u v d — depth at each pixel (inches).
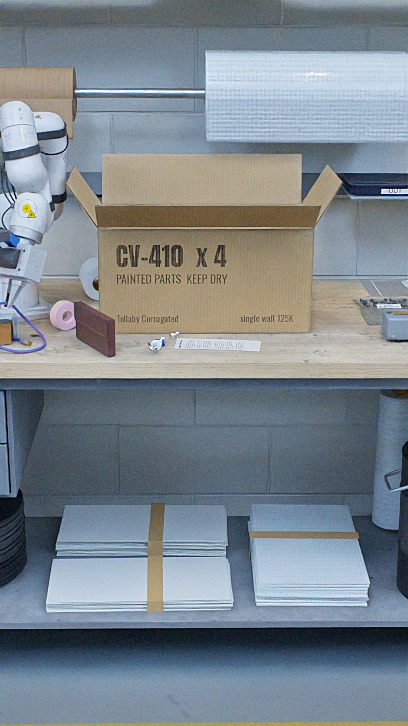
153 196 112.39
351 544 120.51
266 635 122.80
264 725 108.25
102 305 105.23
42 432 131.93
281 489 135.02
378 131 110.20
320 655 119.32
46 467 133.39
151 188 112.29
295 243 104.03
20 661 117.88
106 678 115.18
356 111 109.53
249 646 120.79
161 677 115.42
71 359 99.37
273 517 126.26
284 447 133.24
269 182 112.65
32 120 101.43
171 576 116.55
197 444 132.87
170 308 105.57
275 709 110.61
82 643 121.08
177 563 119.10
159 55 118.32
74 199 123.07
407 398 122.20
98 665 117.31
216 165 112.27
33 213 99.43
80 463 133.33
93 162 121.81
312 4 117.00
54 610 112.20
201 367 99.27
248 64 109.22
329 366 99.51
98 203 110.59
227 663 117.82
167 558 120.08
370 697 112.55
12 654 119.06
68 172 120.15
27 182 100.15
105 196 112.20
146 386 101.33
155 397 130.82
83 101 119.68
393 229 124.96
